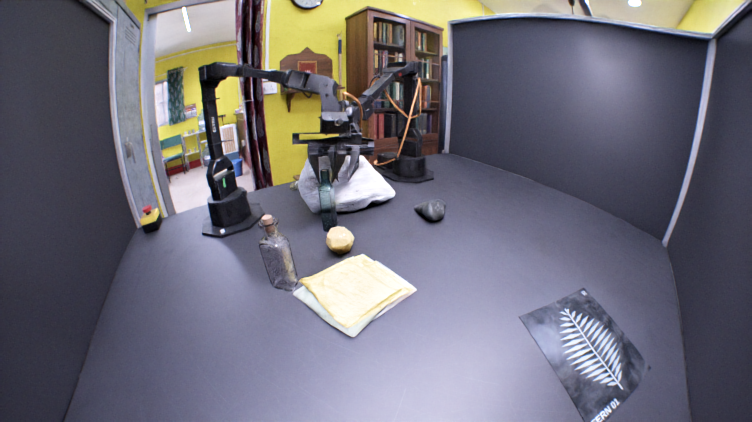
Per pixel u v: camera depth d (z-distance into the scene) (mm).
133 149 842
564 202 750
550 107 782
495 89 979
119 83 556
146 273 378
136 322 251
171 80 3035
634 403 113
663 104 331
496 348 286
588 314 298
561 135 782
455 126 1261
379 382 253
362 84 1743
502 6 2381
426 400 227
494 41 870
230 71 418
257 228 594
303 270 453
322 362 278
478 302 373
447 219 639
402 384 250
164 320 282
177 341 254
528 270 435
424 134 2248
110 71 299
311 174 611
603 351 219
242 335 300
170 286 362
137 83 806
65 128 158
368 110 697
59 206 153
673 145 341
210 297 359
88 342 149
